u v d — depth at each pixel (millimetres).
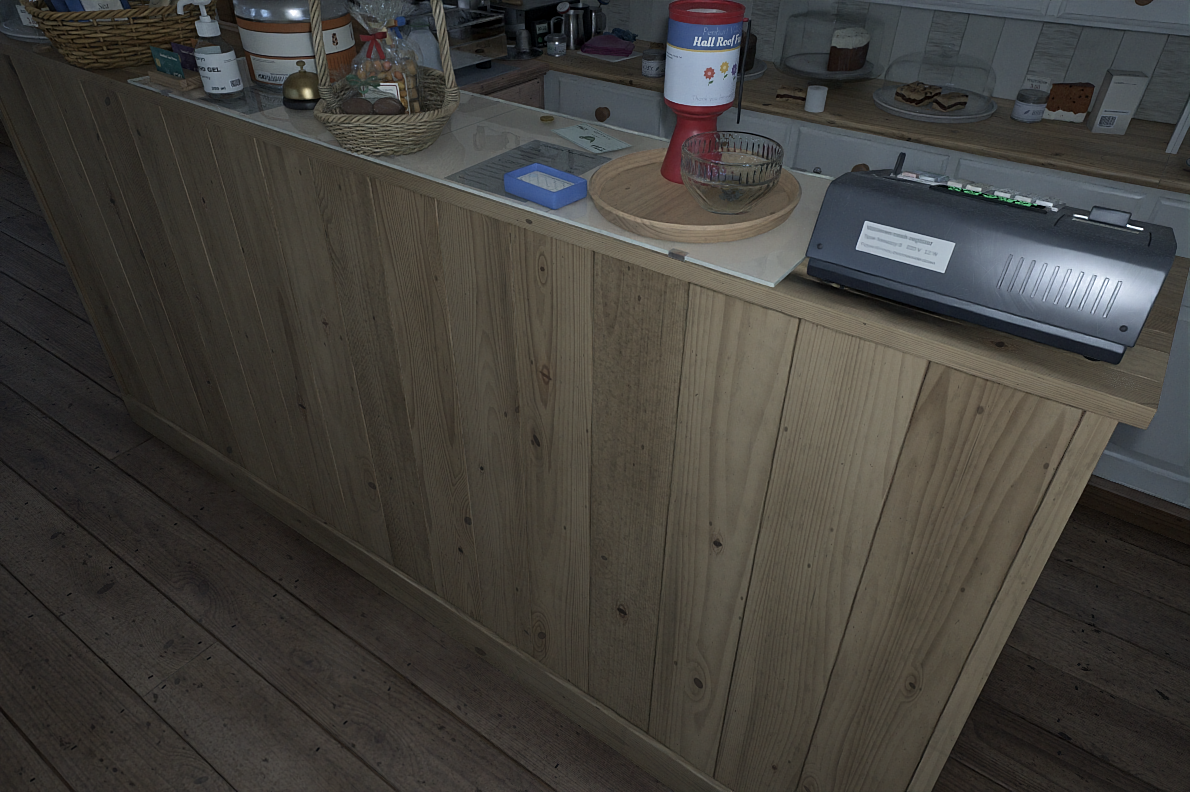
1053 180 1841
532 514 1364
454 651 1754
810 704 1162
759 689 1218
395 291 1287
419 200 1142
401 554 1760
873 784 1164
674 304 953
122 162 1642
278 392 1735
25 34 1674
